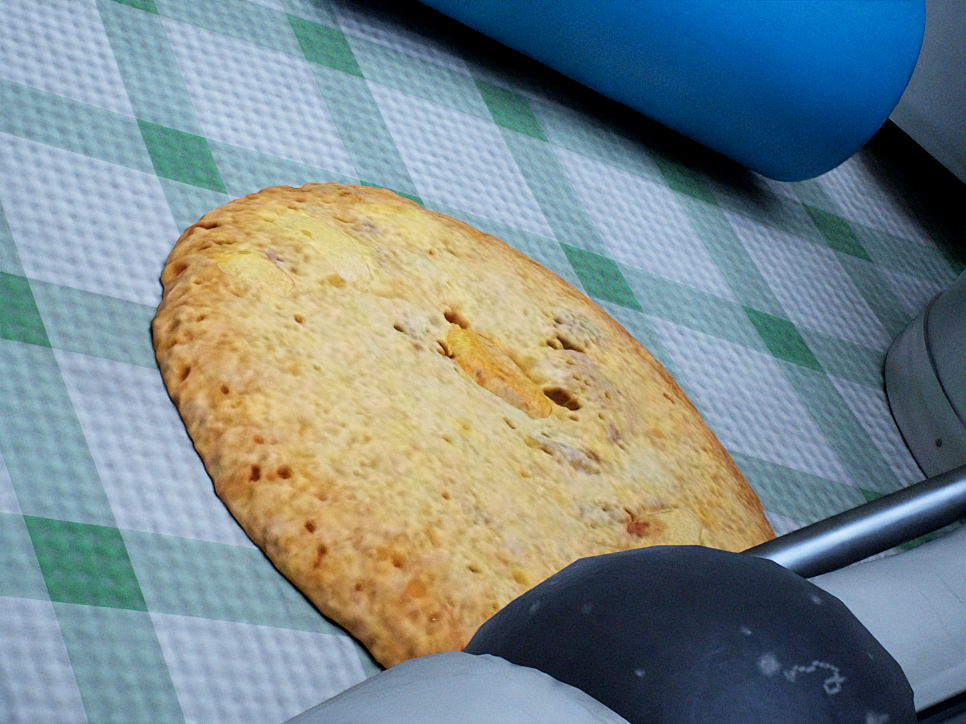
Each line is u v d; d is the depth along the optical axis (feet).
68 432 0.628
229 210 0.732
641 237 0.918
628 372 0.778
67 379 0.644
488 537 0.665
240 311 0.682
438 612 0.639
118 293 0.687
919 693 0.274
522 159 0.906
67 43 0.769
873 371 0.953
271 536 0.638
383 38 0.909
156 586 0.605
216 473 0.649
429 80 0.907
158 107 0.776
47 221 0.691
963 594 0.290
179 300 0.685
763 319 0.929
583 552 0.686
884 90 0.953
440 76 0.915
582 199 0.911
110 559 0.602
